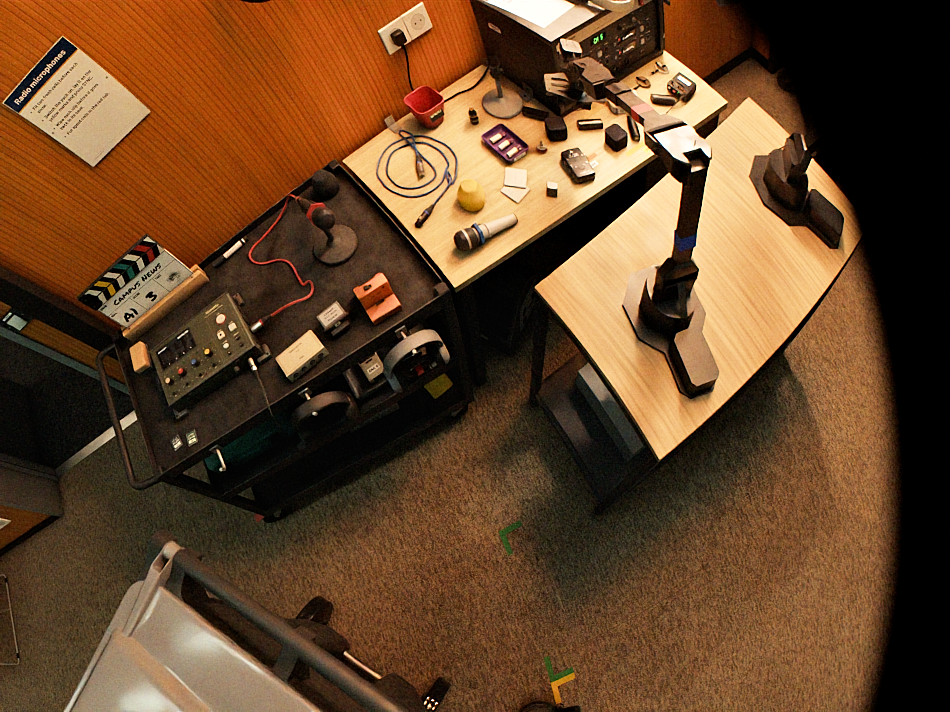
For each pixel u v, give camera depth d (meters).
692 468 0.819
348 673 0.758
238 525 2.138
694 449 0.814
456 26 0.727
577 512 1.143
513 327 1.239
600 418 1.007
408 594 1.558
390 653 1.563
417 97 0.918
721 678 0.625
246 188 1.249
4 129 0.994
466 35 0.744
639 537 0.959
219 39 0.842
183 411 1.364
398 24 0.755
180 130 1.065
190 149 1.119
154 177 1.187
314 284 1.134
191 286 1.395
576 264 0.691
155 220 1.319
